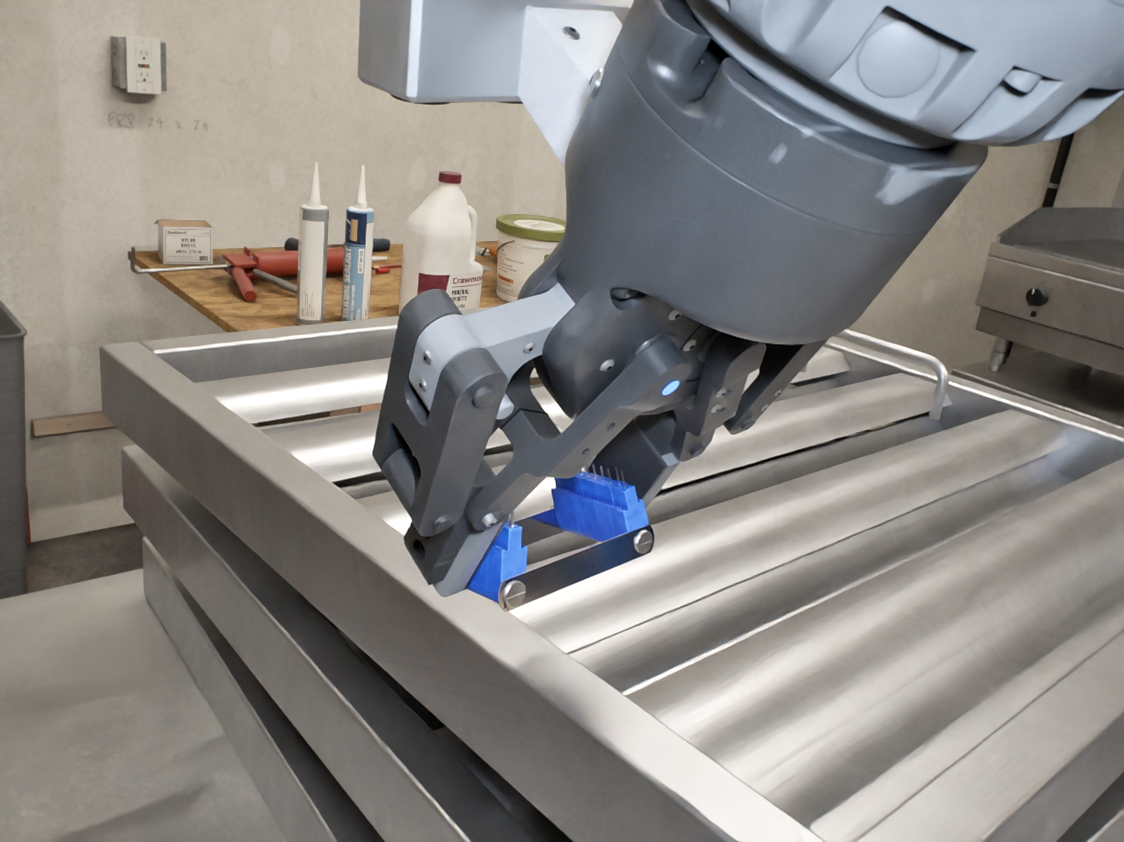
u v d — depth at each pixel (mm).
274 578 479
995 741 307
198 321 2481
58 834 459
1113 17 140
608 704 302
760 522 447
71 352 2316
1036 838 306
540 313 210
